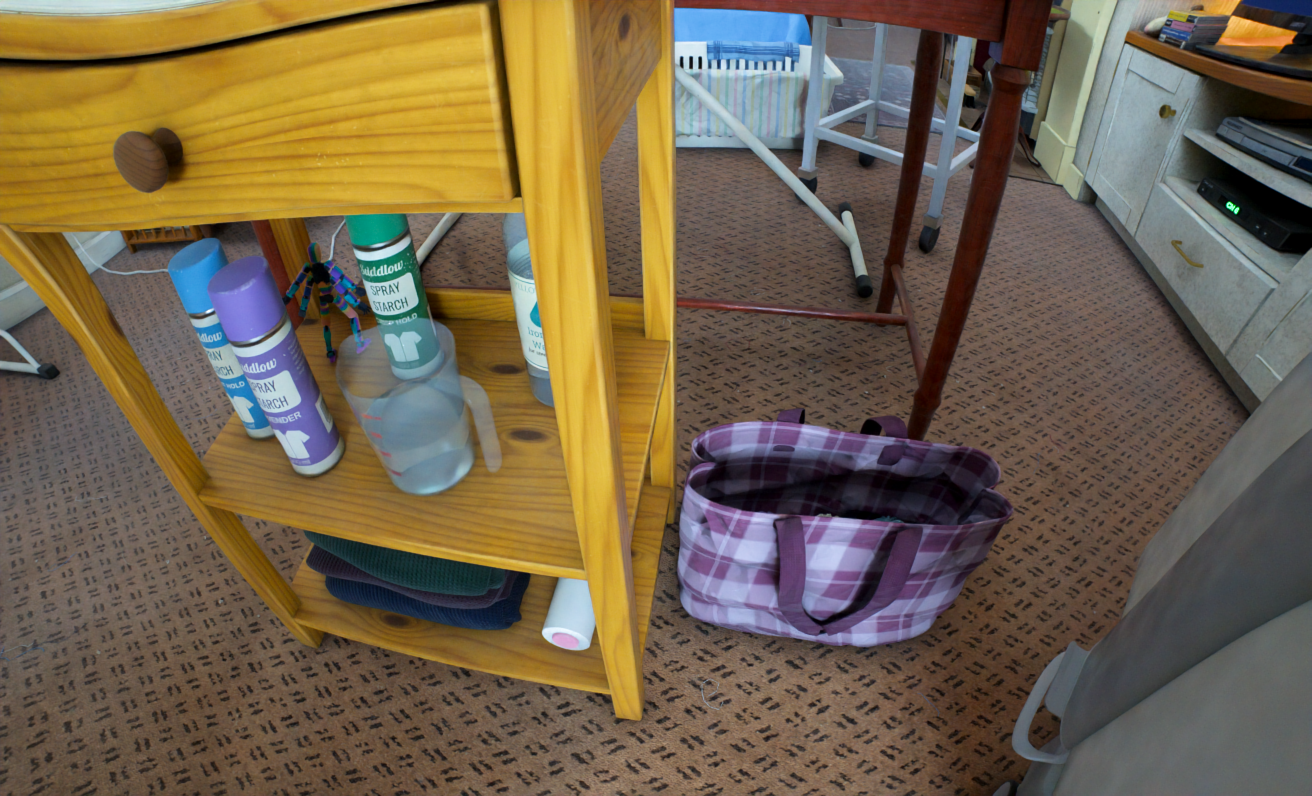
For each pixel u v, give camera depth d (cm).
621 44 33.5
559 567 48.1
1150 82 124.8
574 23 22.2
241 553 59.4
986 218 65.5
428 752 64.9
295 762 62.0
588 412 35.8
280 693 68.6
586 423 36.4
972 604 77.0
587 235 28.4
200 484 53.1
